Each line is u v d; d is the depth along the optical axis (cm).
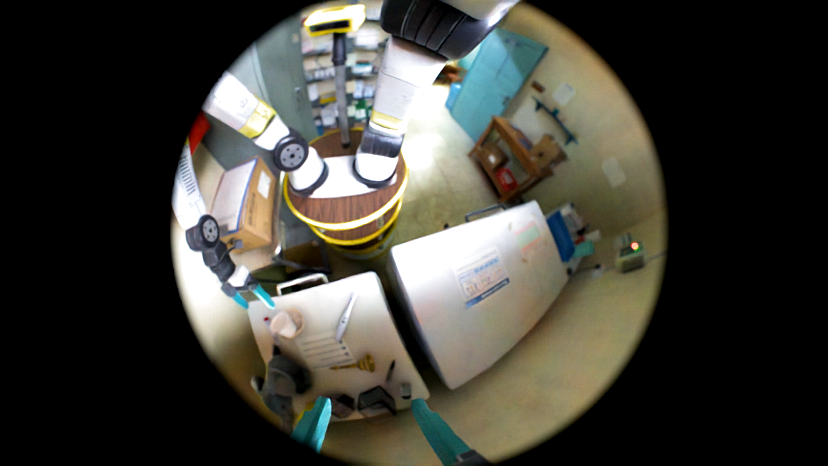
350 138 63.2
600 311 34.7
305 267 64.2
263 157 47.8
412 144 197.2
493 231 68.1
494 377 43.3
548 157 113.7
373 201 54.4
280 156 27.9
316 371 31.1
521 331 52.9
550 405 14.2
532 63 83.9
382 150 39.6
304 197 47.8
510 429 13.4
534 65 83.8
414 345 108.5
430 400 41.3
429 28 5.8
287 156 29.8
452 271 56.2
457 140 228.3
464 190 187.9
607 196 81.7
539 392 22.5
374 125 29.3
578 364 21.6
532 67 87.8
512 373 40.3
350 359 37.2
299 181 38.7
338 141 60.9
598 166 83.1
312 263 91.6
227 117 9.2
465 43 6.7
